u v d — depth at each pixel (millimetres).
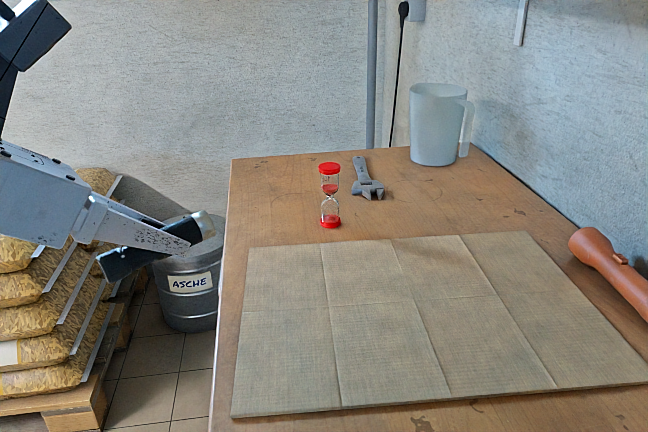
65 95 1737
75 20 1631
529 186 895
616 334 524
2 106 292
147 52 1708
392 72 1738
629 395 457
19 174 294
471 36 1079
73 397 1363
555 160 807
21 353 1271
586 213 740
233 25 1707
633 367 482
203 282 1711
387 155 1037
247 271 651
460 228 749
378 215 794
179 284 1697
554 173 813
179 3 1651
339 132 1946
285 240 730
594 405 448
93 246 1588
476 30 1052
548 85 808
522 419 437
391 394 460
